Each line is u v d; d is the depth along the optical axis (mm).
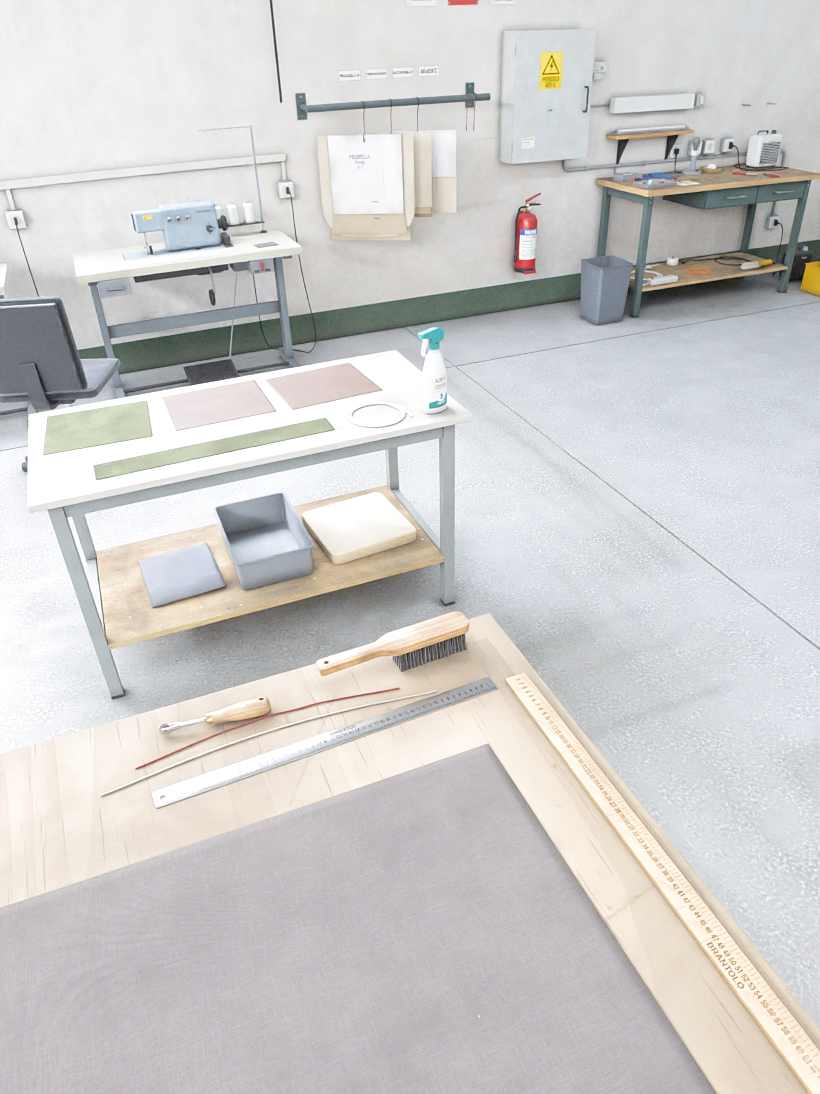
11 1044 796
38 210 4273
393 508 2907
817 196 6236
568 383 4529
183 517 3418
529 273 5424
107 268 4036
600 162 5383
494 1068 766
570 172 5339
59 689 2536
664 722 2330
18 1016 820
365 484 3608
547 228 5493
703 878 1900
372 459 3814
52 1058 784
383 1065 772
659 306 5692
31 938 894
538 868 950
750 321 5357
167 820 1028
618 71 5094
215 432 2355
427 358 2323
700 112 5467
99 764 1112
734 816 2045
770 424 3996
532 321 5490
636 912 899
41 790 1075
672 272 5720
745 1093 738
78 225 4386
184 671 2590
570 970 845
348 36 4402
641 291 5398
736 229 6105
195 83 4242
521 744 1118
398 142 4507
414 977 845
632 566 2999
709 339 5078
